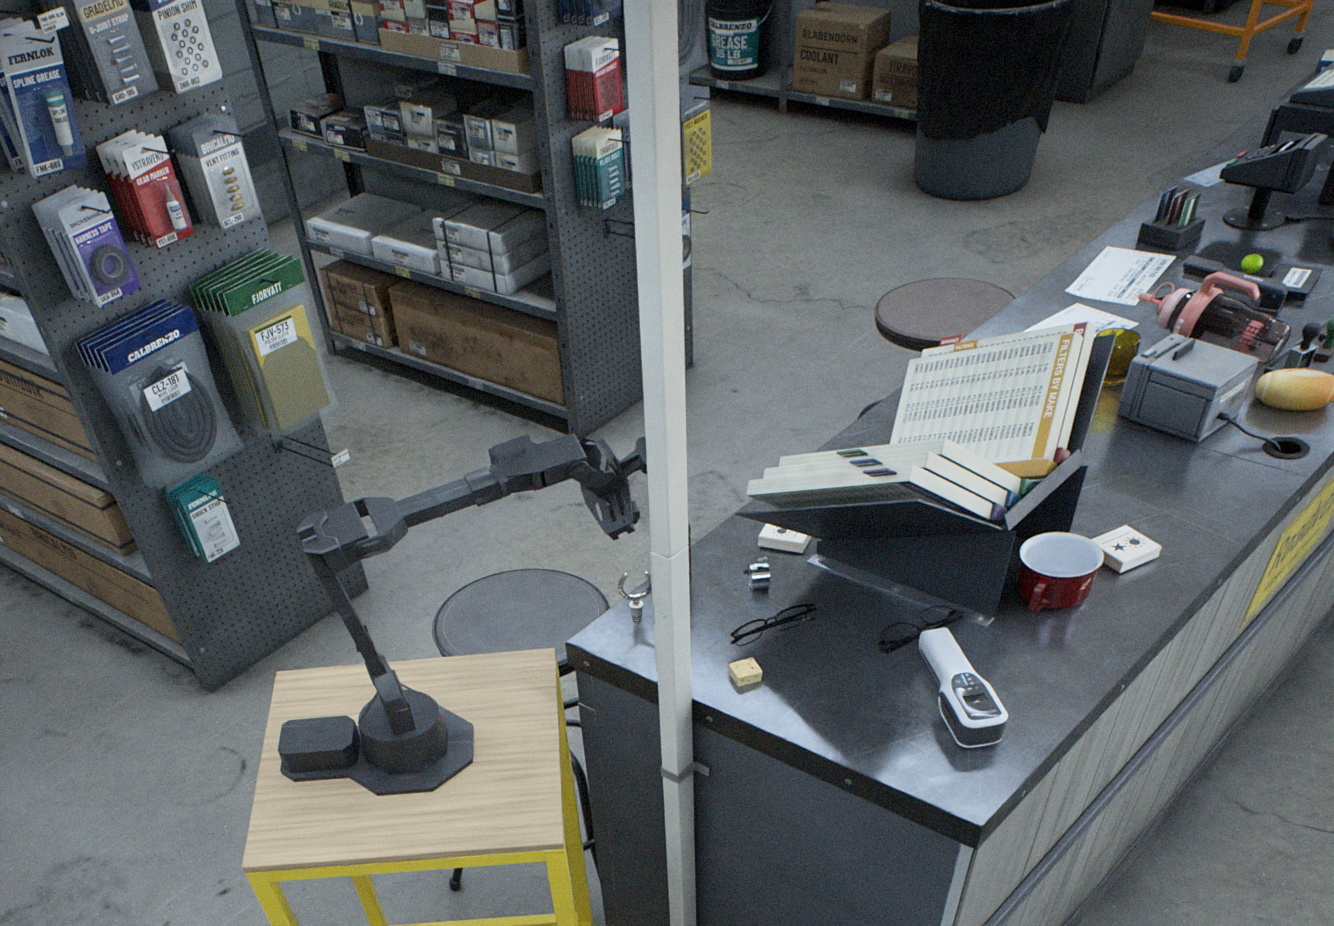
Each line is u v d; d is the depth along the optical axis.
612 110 3.425
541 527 3.923
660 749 2.068
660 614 1.745
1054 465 1.896
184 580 3.289
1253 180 2.619
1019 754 1.767
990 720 1.740
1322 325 2.382
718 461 4.061
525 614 2.480
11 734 3.535
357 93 4.197
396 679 1.902
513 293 3.998
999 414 1.953
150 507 3.099
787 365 4.402
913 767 1.771
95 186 2.604
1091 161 5.207
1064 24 4.588
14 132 2.365
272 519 3.400
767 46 5.839
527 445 1.654
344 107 4.249
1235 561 2.011
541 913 2.931
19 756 3.471
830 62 5.568
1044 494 1.867
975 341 2.009
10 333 2.897
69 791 3.360
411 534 3.968
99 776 3.386
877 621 1.980
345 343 4.680
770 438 4.117
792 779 1.893
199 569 3.307
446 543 3.918
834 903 2.051
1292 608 2.707
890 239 4.937
